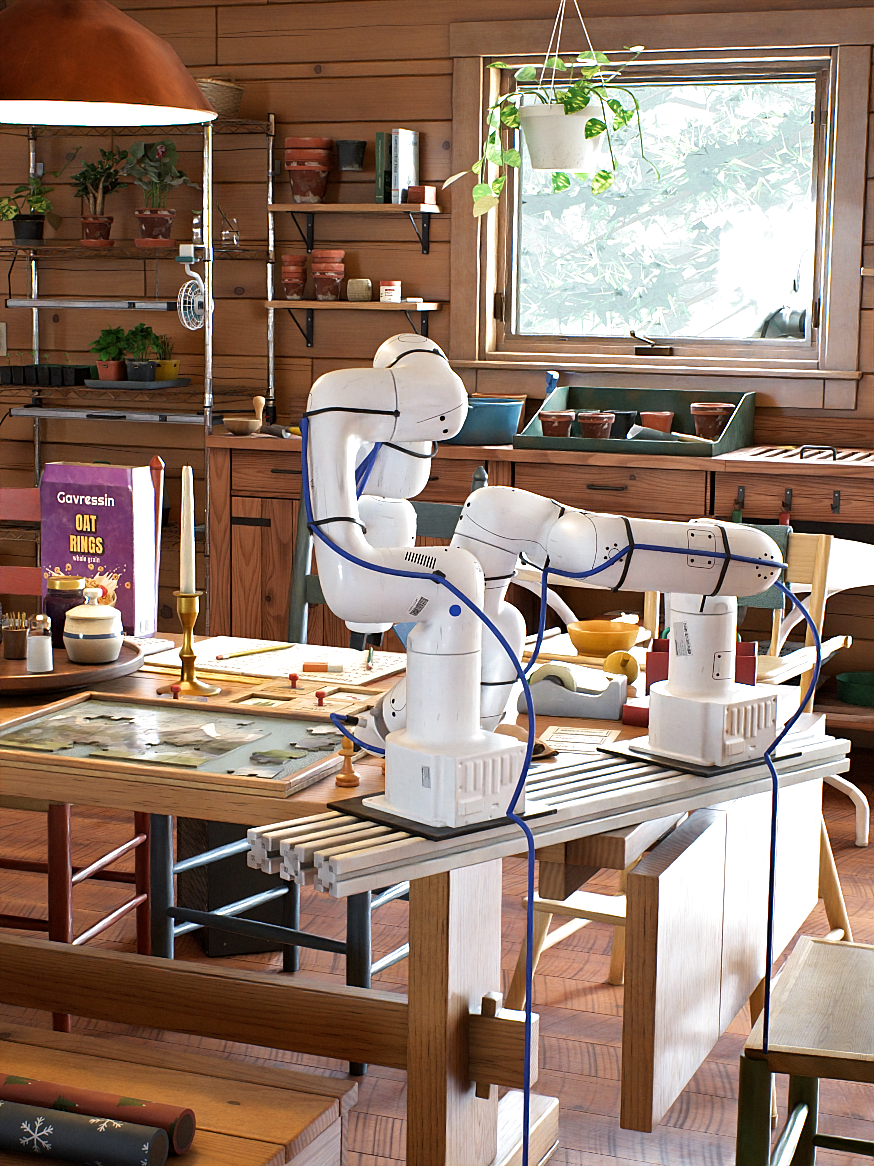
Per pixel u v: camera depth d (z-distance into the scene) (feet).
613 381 20.523
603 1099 11.389
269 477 20.025
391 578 6.981
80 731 8.915
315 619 20.054
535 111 16.232
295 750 8.651
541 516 7.678
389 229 21.258
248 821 8.034
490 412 19.272
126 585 11.288
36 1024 12.418
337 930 14.281
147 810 8.199
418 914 9.148
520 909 14.812
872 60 19.229
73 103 10.282
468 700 7.132
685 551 7.496
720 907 8.387
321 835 6.948
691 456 18.451
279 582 20.146
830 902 12.199
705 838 8.060
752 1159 8.107
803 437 19.861
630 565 7.465
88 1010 10.225
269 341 21.721
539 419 19.248
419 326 21.280
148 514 11.346
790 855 9.690
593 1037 12.322
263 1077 7.765
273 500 20.050
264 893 13.137
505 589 7.670
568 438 18.859
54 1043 8.082
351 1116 11.112
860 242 19.433
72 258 22.540
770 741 8.122
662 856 7.700
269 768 8.286
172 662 10.629
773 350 20.235
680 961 7.814
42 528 11.488
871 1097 11.465
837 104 19.340
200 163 21.959
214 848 13.558
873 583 15.229
